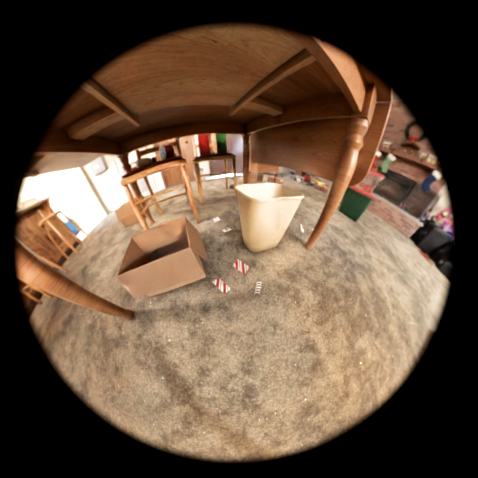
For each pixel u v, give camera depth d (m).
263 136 0.548
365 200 0.557
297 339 0.225
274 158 0.578
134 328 0.229
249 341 0.243
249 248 0.506
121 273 0.230
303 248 0.517
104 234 0.778
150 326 0.252
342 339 0.173
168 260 0.270
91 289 0.289
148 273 0.252
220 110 0.317
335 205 0.294
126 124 0.175
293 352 0.196
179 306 0.327
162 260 0.262
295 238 0.578
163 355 0.187
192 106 0.240
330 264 0.421
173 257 0.274
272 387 0.125
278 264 0.455
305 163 0.401
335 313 0.251
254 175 1.296
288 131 0.371
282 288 0.370
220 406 0.089
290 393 0.100
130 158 1.144
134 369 0.120
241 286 0.390
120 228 0.819
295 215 0.784
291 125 0.332
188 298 0.353
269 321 0.286
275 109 0.253
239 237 0.601
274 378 0.146
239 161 2.226
